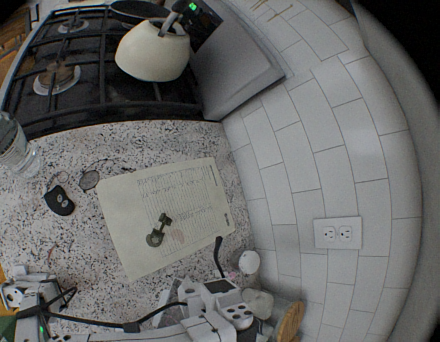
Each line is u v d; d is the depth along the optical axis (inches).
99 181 10.97
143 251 12.34
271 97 11.43
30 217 8.05
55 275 7.91
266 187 15.40
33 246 8.01
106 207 11.16
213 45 10.88
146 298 12.08
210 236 15.57
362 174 7.21
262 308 14.77
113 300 10.74
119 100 12.25
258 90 11.40
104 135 11.20
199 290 6.87
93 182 10.76
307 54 6.56
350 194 8.44
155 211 13.08
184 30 8.31
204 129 16.26
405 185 4.14
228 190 17.18
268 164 14.42
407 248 4.23
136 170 12.50
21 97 6.84
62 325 8.19
